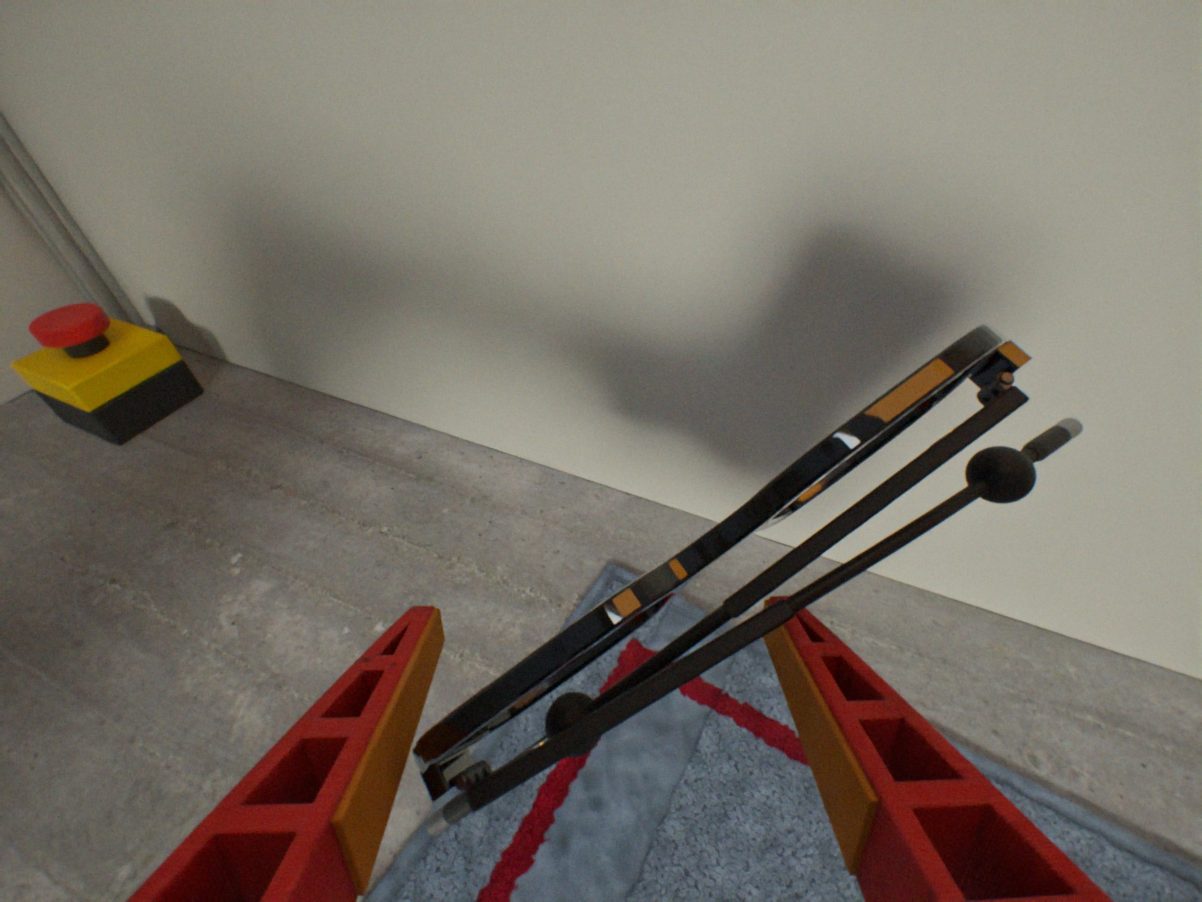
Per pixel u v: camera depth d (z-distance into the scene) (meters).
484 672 0.253
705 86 0.176
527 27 0.186
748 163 0.186
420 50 0.206
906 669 0.255
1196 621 0.231
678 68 0.175
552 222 0.232
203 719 0.237
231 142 0.278
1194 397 0.176
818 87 0.164
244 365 0.432
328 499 0.332
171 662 0.256
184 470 0.350
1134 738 0.232
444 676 0.252
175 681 0.249
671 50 0.173
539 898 0.190
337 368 0.379
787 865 0.197
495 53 0.196
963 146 0.159
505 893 0.191
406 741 0.079
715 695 0.242
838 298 0.204
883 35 0.150
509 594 0.284
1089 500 0.215
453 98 0.213
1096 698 0.245
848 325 0.209
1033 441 0.095
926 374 0.073
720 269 0.215
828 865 0.197
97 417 0.348
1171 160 0.142
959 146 0.159
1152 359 0.174
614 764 0.221
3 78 0.319
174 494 0.334
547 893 0.191
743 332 0.230
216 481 0.343
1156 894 0.190
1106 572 0.234
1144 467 0.198
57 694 0.244
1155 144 0.142
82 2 0.257
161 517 0.321
